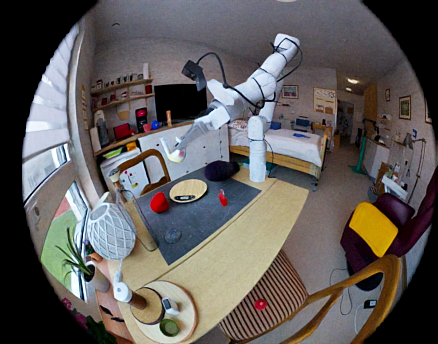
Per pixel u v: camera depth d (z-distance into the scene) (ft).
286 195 1.919
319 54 5.752
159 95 5.252
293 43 0.974
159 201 1.601
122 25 1.704
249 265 1.023
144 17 1.994
